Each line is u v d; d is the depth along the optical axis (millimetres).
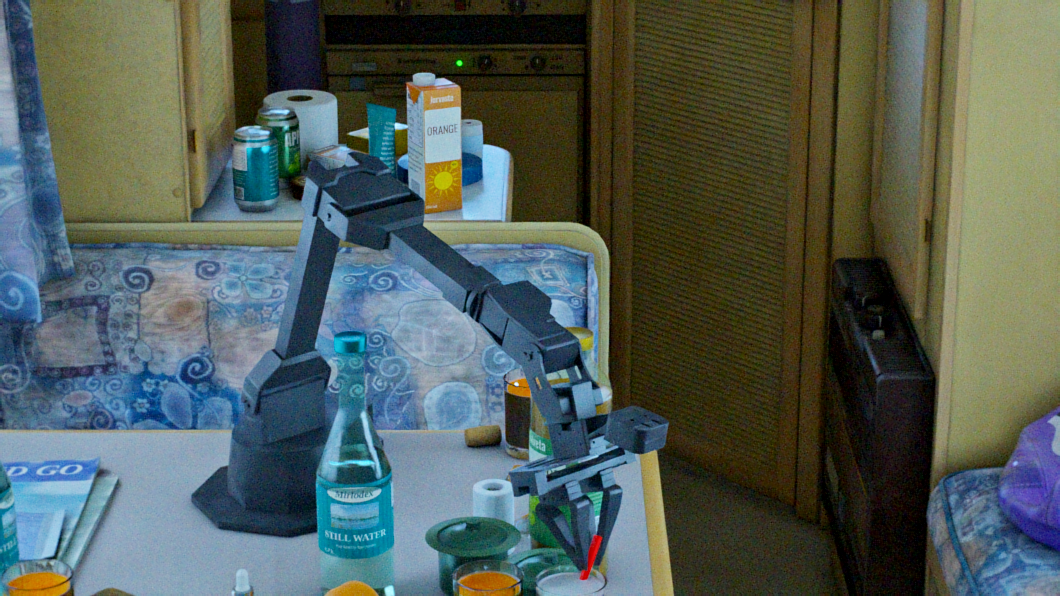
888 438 3439
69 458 2800
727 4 4181
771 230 4222
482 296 2304
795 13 4047
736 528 4273
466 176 3499
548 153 4683
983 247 3310
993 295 3333
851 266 3903
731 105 4232
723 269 4342
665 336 4505
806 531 4259
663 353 4524
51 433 2875
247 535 2589
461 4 4582
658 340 4527
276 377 2592
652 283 4501
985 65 3225
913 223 3557
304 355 2606
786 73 4110
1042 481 3177
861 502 3560
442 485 2718
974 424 3398
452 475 2745
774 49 4115
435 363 3241
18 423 3273
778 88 4128
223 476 2721
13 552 2368
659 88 4367
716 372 4413
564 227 3295
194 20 3266
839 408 3835
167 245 3290
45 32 3226
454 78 4639
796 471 4299
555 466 2211
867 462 3509
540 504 2258
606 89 4467
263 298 3213
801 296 4187
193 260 3237
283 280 3223
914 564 3505
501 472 2753
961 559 3133
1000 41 3213
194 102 3291
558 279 3217
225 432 2879
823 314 4153
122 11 3215
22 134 3146
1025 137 3257
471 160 3547
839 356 3848
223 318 3216
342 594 2307
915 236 3477
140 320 3220
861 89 3995
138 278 3221
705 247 4365
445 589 2431
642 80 4396
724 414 4423
